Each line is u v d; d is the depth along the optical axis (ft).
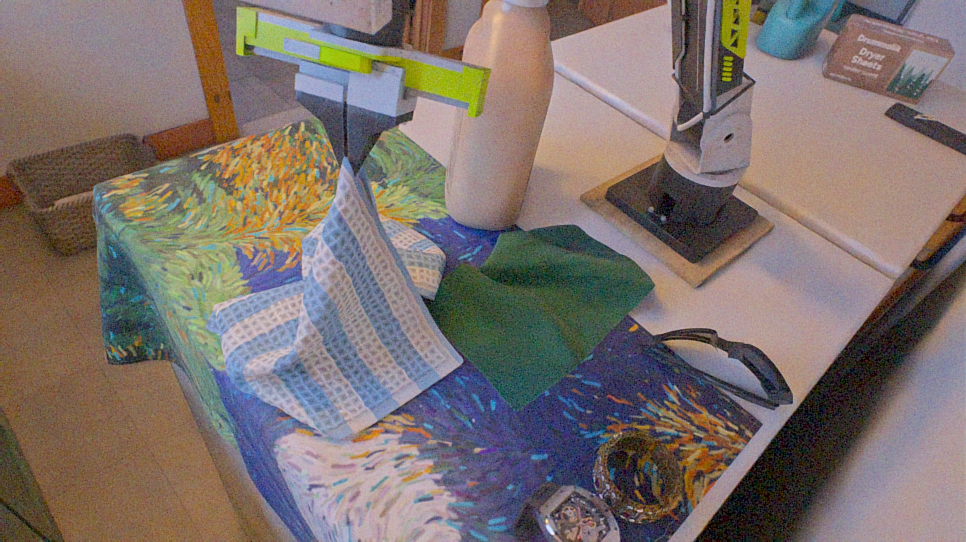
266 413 1.596
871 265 2.526
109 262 2.155
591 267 2.019
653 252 2.264
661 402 1.813
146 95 6.473
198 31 6.374
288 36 1.371
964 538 1.020
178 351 2.264
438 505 1.497
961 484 1.194
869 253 2.513
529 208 2.370
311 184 2.271
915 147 3.201
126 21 5.900
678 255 2.257
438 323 1.887
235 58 8.807
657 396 1.826
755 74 3.547
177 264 1.899
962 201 7.562
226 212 2.101
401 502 1.489
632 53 3.501
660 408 1.798
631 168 2.623
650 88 3.230
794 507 2.362
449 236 2.185
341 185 1.455
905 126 3.356
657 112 3.059
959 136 3.237
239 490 3.145
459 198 2.128
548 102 1.904
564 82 3.135
